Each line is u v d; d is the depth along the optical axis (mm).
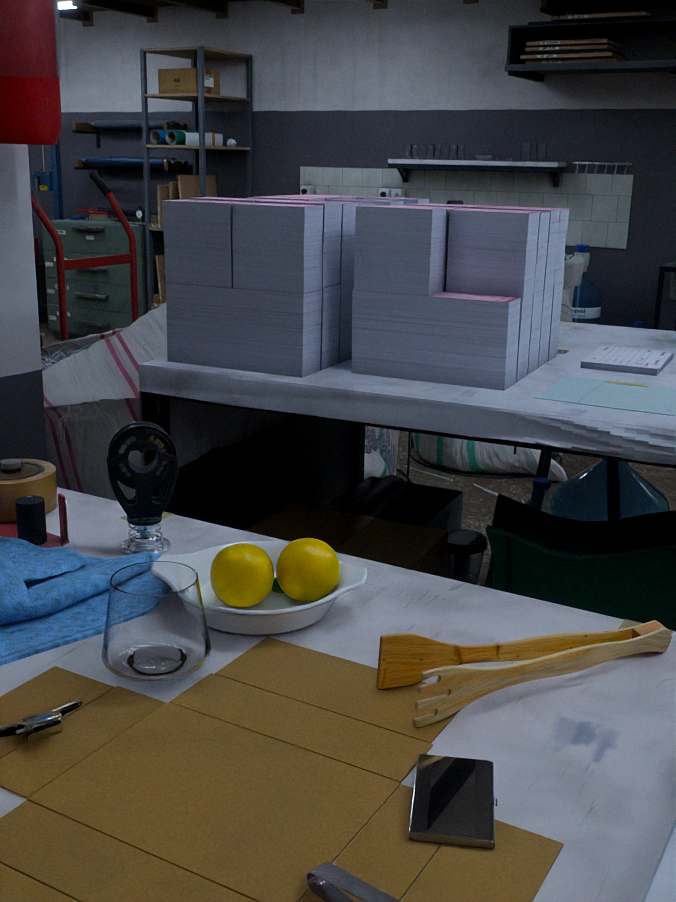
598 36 5675
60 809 690
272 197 2170
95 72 7490
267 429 2470
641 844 671
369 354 1878
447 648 864
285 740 778
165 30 7098
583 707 839
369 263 1833
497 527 2069
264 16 6686
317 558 981
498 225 1796
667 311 5838
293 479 2589
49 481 1246
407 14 6197
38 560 1079
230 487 2299
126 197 7620
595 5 5437
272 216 1799
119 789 714
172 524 1238
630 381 1884
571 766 756
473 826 671
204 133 6476
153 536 1162
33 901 605
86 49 7482
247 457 2352
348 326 2009
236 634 955
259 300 1850
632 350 2124
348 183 6657
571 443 1609
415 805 692
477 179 6212
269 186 6973
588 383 1851
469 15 6008
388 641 844
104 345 2574
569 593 1946
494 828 673
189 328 1933
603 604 1925
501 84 6010
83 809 691
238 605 981
